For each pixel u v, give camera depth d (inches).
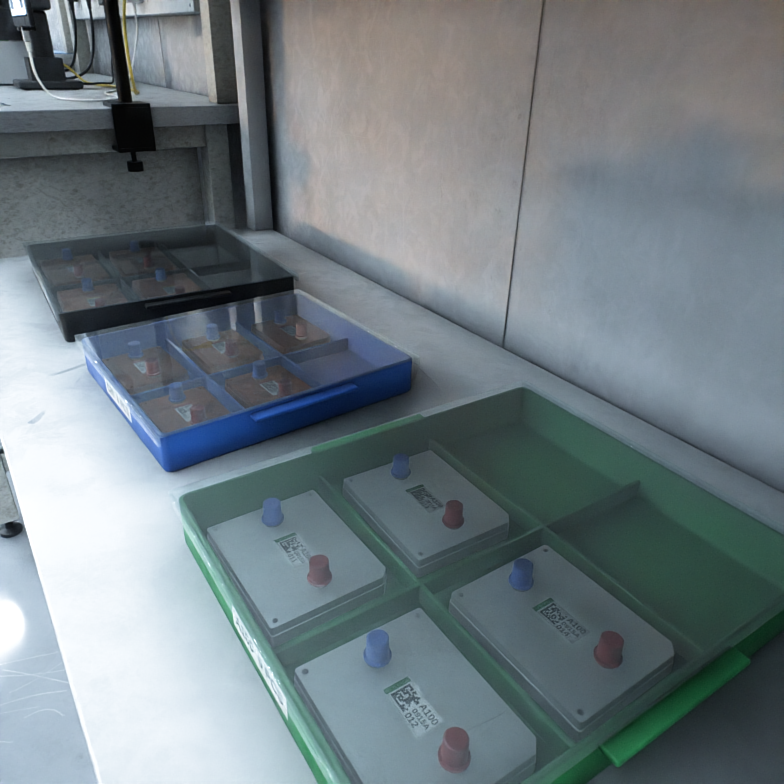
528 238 26.75
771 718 13.10
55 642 40.61
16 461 20.33
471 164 28.46
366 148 34.86
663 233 21.66
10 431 21.86
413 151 31.59
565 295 25.85
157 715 12.83
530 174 25.81
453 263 31.17
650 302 22.72
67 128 39.32
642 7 20.34
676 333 22.18
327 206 39.89
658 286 22.30
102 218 45.16
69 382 25.04
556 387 25.67
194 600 15.48
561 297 26.05
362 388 23.42
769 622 14.05
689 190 20.55
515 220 27.10
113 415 22.94
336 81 35.66
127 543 17.17
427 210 31.82
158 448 19.76
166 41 55.97
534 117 24.94
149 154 45.19
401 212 33.65
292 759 12.11
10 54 54.18
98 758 12.04
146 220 46.86
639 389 24.02
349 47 33.86
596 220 23.75
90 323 28.31
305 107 39.14
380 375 23.71
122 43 39.69
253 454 21.00
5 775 33.26
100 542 17.17
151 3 50.51
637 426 23.16
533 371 26.89
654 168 21.35
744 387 20.65
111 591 15.67
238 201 51.45
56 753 34.34
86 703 13.02
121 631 14.62
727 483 20.23
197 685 13.45
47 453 20.76
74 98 45.64
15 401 23.65
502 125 26.40
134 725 12.63
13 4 42.76
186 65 53.49
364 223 36.87
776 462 20.38
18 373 25.60
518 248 27.36
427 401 24.41
